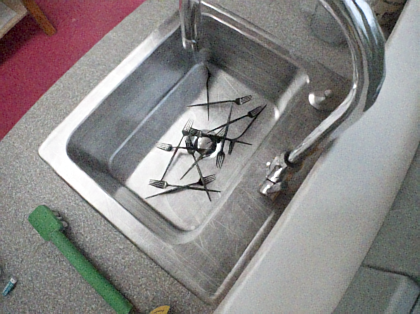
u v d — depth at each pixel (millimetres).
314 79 514
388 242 190
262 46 546
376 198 262
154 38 543
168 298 392
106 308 385
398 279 152
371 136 284
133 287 396
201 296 390
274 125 665
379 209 258
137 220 427
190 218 595
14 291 386
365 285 180
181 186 604
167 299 391
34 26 1699
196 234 460
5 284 389
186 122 632
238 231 422
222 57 668
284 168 377
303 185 278
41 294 388
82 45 1633
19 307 378
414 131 286
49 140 468
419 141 283
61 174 448
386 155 277
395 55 321
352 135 284
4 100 1508
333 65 528
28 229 421
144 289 396
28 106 1493
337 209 259
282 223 256
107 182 517
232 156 642
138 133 659
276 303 231
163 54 573
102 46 540
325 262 243
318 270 240
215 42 636
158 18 564
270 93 661
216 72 717
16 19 1423
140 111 634
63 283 395
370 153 277
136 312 384
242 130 663
